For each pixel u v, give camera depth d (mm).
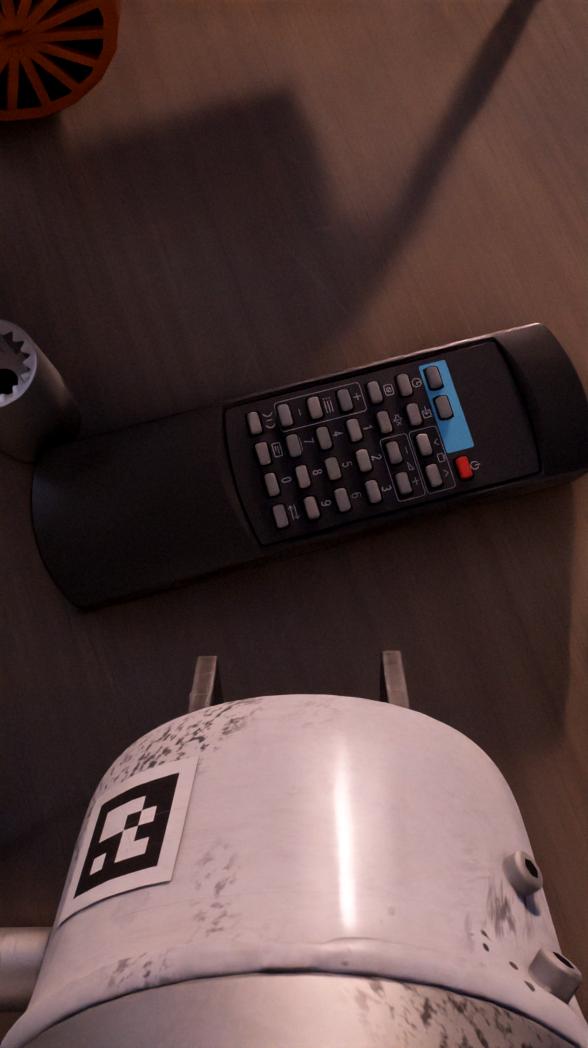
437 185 291
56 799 242
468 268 284
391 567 260
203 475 244
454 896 101
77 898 111
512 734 249
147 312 278
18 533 260
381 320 279
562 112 299
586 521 264
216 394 272
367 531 248
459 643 255
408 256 284
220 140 294
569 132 297
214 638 254
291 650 253
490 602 258
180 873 104
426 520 263
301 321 278
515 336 259
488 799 121
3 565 258
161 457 247
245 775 115
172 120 295
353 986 77
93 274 281
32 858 238
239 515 243
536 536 263
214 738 123
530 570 260
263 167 291
